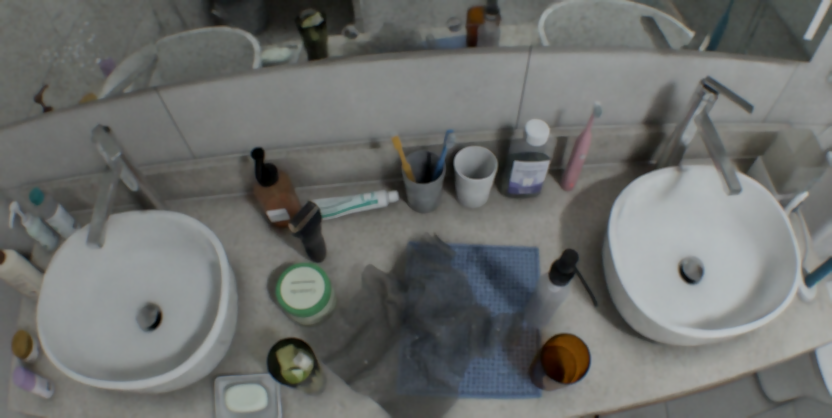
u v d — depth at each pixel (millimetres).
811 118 894
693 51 735
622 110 867
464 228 913
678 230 872
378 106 823
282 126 842
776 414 1368
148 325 789
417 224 920
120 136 805
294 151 889
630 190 792
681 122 787
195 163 886
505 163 953
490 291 847
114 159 649
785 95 827
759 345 760
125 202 951
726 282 812
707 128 727
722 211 869
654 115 883
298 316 777
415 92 802
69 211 956
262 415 743
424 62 746
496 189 954
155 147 846
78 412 728
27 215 820
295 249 901
